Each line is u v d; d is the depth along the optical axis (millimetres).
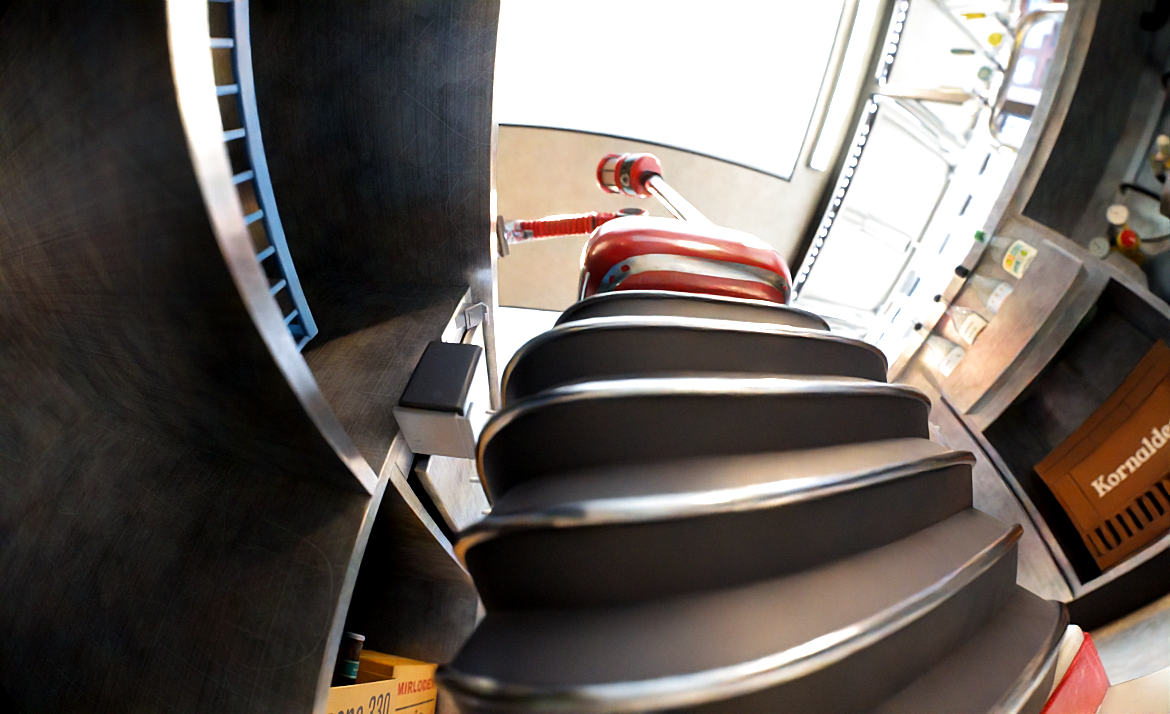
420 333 419
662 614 121
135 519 122
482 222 464
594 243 406
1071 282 260
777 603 118
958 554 118
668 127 1538
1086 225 366
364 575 607
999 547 107
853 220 1806
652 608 125
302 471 215
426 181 412
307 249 450
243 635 115
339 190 397
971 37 833
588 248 421
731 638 104
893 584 113
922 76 1106
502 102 1403
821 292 2199
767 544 140
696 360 262
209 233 83
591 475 182
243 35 90
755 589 128
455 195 432
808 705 78
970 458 178
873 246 1935
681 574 133
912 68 1090
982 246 497
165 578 108
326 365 341
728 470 176
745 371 264
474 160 402
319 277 489
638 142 1583
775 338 282
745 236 423
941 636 88
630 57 1289
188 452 197
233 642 107
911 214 1746
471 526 157
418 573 593
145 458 166
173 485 166
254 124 133
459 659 119
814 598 117
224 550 153
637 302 339
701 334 273
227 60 214
